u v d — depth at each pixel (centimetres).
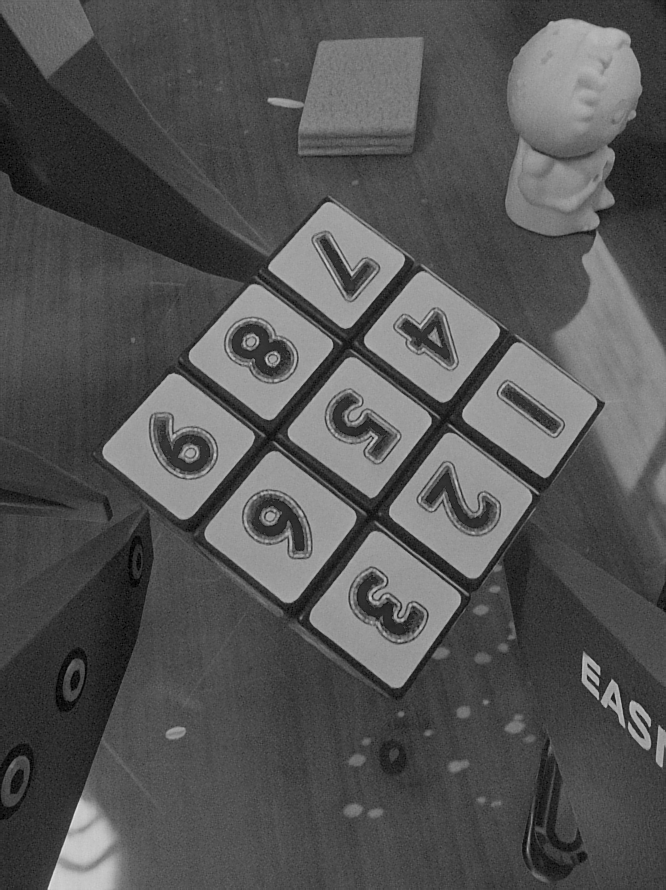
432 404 11.1
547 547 11.1
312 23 51.0
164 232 15.7
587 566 10.5
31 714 8.6
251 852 23.9
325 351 11.1
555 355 33.3
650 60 44.5
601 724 9.1
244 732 26.0
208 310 37.2
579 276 35.7
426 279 11.6
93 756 10.4
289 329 11.1
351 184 41.2
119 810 25.0
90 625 10.0
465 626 27.1
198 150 44.5
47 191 17.5
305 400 10.9
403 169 41.4
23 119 15.7
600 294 34.9
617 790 8.8
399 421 11.0
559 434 11.1
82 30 14.6
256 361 10.9
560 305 34.8
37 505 12.6
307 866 23.5
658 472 29.6
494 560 10.6
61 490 11.8
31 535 31.2
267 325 11.1
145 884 23.7
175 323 36.9
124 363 35.9
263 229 40.0
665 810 7.8
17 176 17.7
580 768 9.8
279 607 10.2
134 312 37.7
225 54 50.0
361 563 10.4
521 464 11.0
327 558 10.4
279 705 26.3
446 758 24.8
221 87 47.9
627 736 8.5
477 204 39.2
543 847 20.5
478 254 37.2
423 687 26.1
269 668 27.1
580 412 11.3
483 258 37.0
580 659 9.6
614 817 8.9
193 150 44.5
